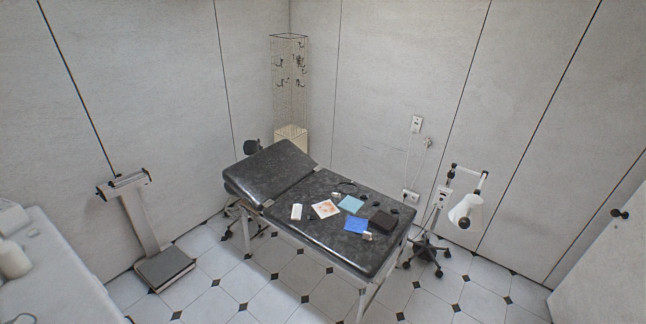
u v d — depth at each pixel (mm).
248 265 2435
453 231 2717
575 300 1962
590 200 1955
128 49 1786
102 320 1146
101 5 1606
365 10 2329
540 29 1737
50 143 1638
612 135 1746
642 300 1463
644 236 1549
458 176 2456
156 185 2270
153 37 1877
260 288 2260
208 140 2532
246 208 2156
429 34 2120
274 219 1972
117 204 2070
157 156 2192
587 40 1637
